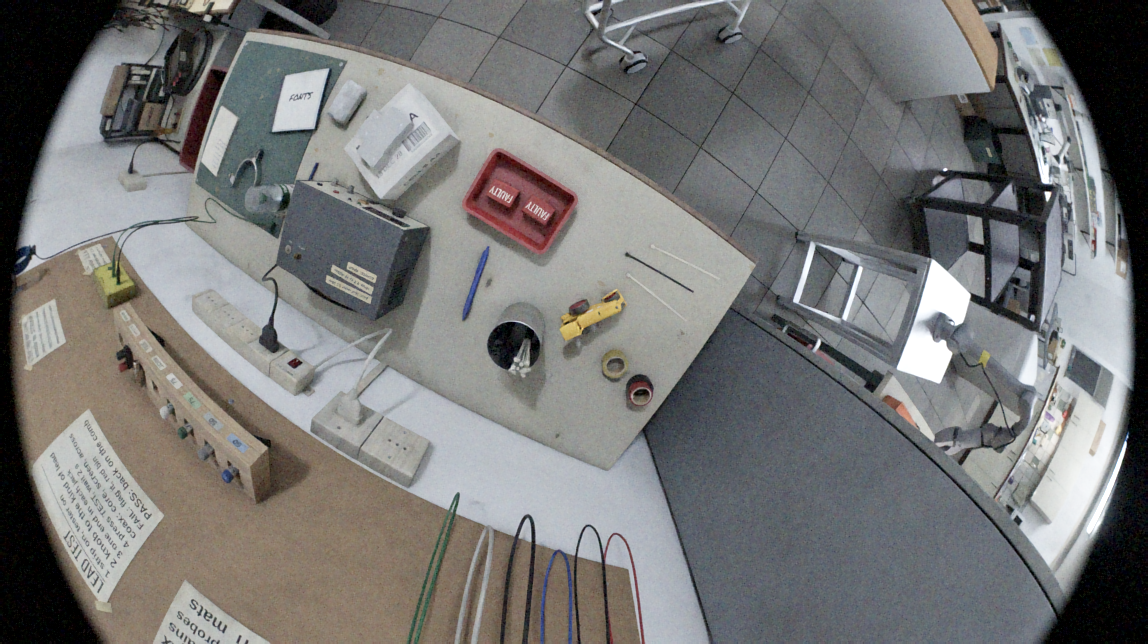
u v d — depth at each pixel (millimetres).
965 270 1450
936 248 1217
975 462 2011
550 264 558
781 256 1446
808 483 405
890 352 797
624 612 380
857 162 1259
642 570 494
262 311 495
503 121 473
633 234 543
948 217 1143
